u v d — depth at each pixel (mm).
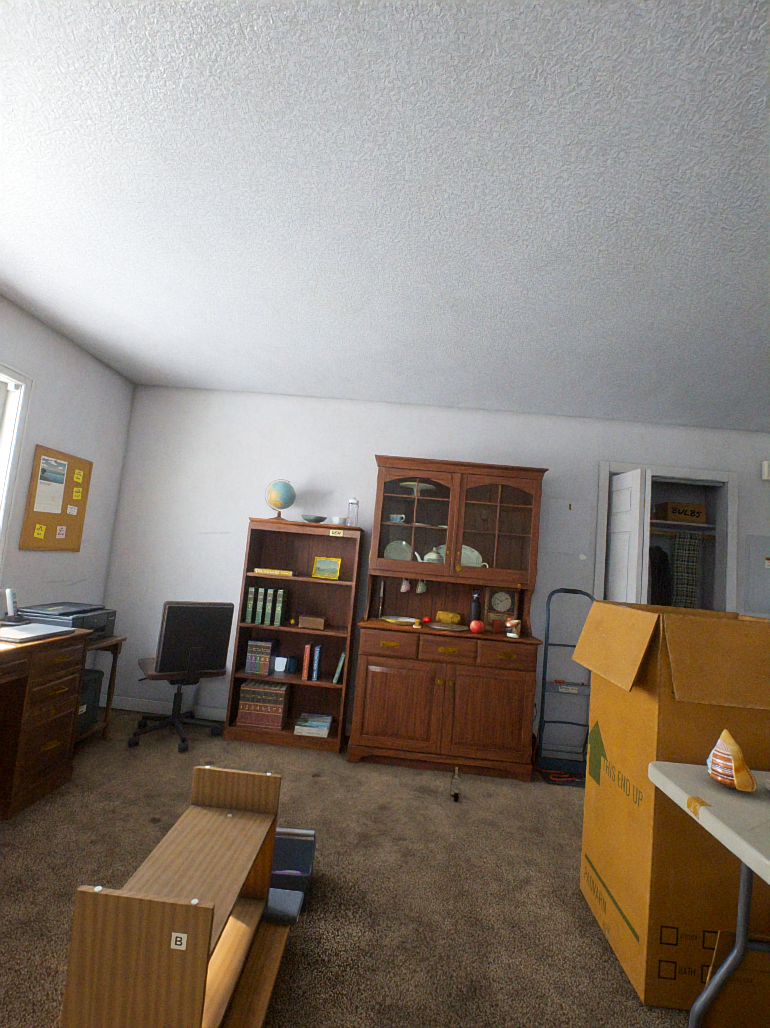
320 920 1615
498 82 1140
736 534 3359
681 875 1411
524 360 2651
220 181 1540
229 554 3514
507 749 2868
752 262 1678
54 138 1418
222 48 1116
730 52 1019
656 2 943
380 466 3186
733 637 1449
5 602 2622
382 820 2287
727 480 3401
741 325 2086
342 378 3177
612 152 1300
